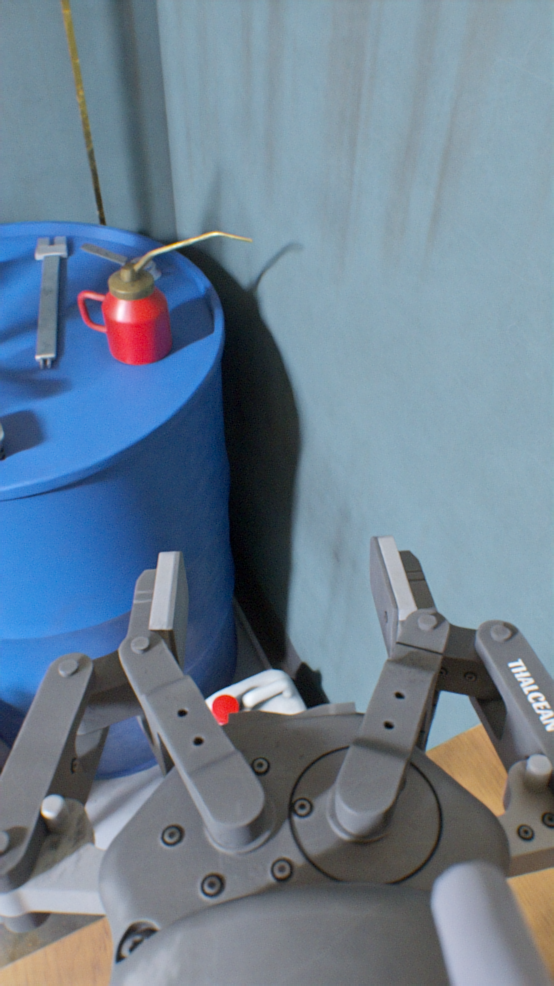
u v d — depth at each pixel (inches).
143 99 41.02
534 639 24.39
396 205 23.56
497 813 19.62
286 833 5.37
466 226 20.66
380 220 24.76
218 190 38.41
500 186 18.83
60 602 34.23
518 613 24.80
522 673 6.55
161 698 6.28
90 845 5.61
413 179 22.24
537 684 6.45
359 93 23.35
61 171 41.82
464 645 7.17
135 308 31.47
